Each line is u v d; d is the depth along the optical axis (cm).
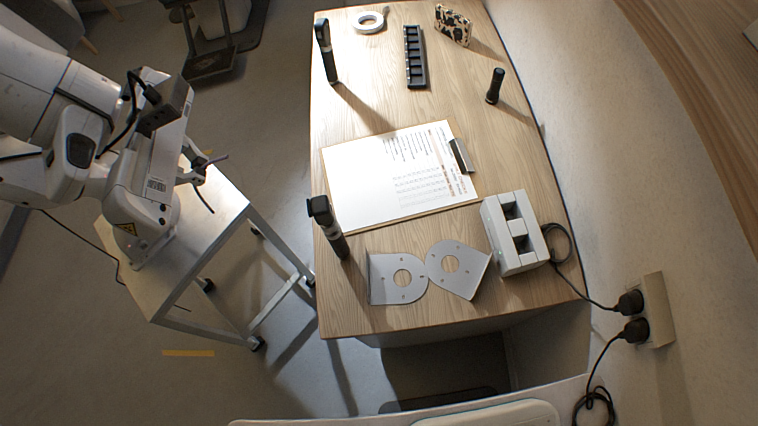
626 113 50.5
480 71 91.2
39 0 24.5
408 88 88.4
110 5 212.2
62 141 21.7
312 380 131.6
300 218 156.1
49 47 26.2
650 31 19.0
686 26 17.6
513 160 81.0
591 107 61.0
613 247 60.6
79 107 22.7
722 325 33.7
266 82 186.2
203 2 171.5
